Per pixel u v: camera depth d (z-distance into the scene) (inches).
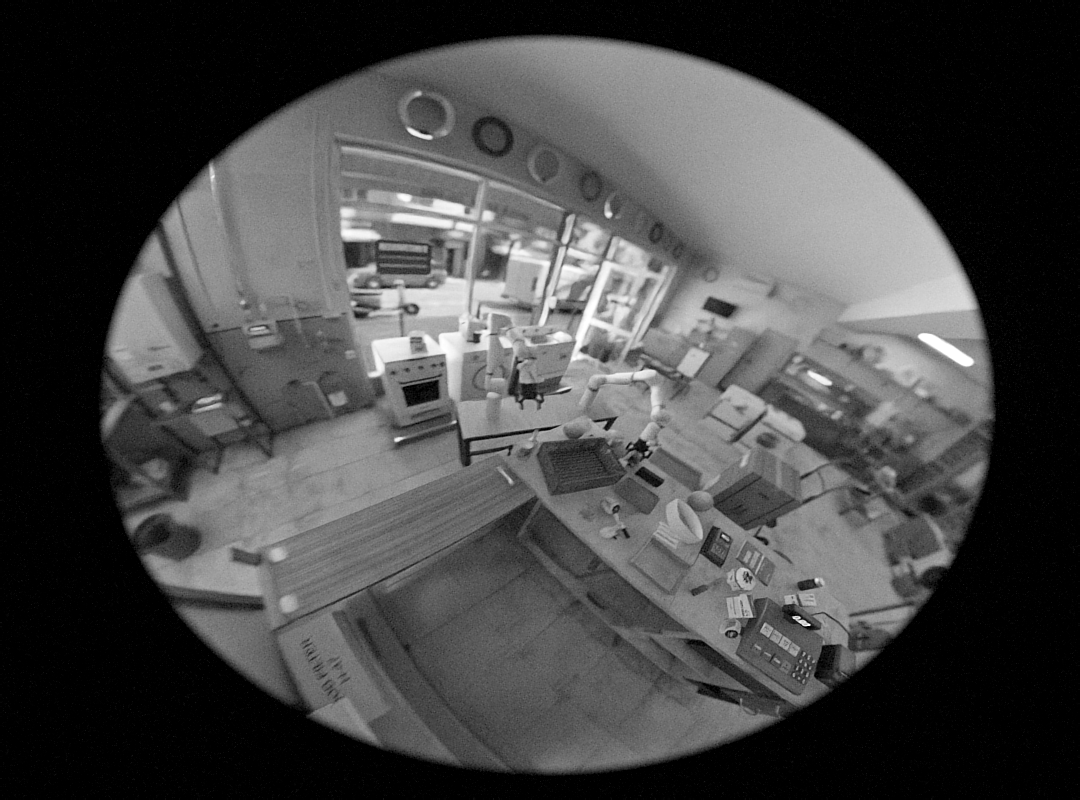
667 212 98.28
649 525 33.98
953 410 64.28
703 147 36.23
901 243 28.34
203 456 44.57
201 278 26.82
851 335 113.52
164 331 21.95
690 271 185.88
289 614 12.87
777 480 54.62
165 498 29.17
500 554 53.54
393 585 40.12
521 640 36.09
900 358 90.71
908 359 86.38
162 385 28.91
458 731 15.53
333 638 17.48
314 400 69.87
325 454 63.88
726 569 27.98
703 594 24.32
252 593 25.80
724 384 202.98
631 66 15.58
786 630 16.98
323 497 52.26
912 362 84.59
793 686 10.54
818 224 47.09
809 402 146.64
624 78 19.19
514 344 40.28
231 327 38.63
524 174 59.41
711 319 187.55
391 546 23.53
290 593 14.68
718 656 17.48
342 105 19.25
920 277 33.76
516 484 36.50
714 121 24.97
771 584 25.47
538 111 35.33
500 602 42.96
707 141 33.10
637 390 156.75
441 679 25.61
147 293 15.98
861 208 27.81
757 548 31.72
